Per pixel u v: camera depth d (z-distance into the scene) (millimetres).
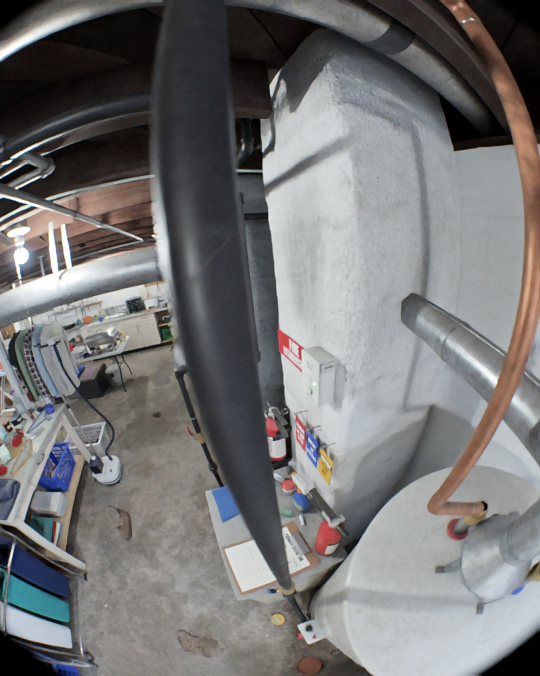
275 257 710
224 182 54
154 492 1635
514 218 301
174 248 56
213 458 2082
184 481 1794
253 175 835
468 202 416
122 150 557
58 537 752
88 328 4190
